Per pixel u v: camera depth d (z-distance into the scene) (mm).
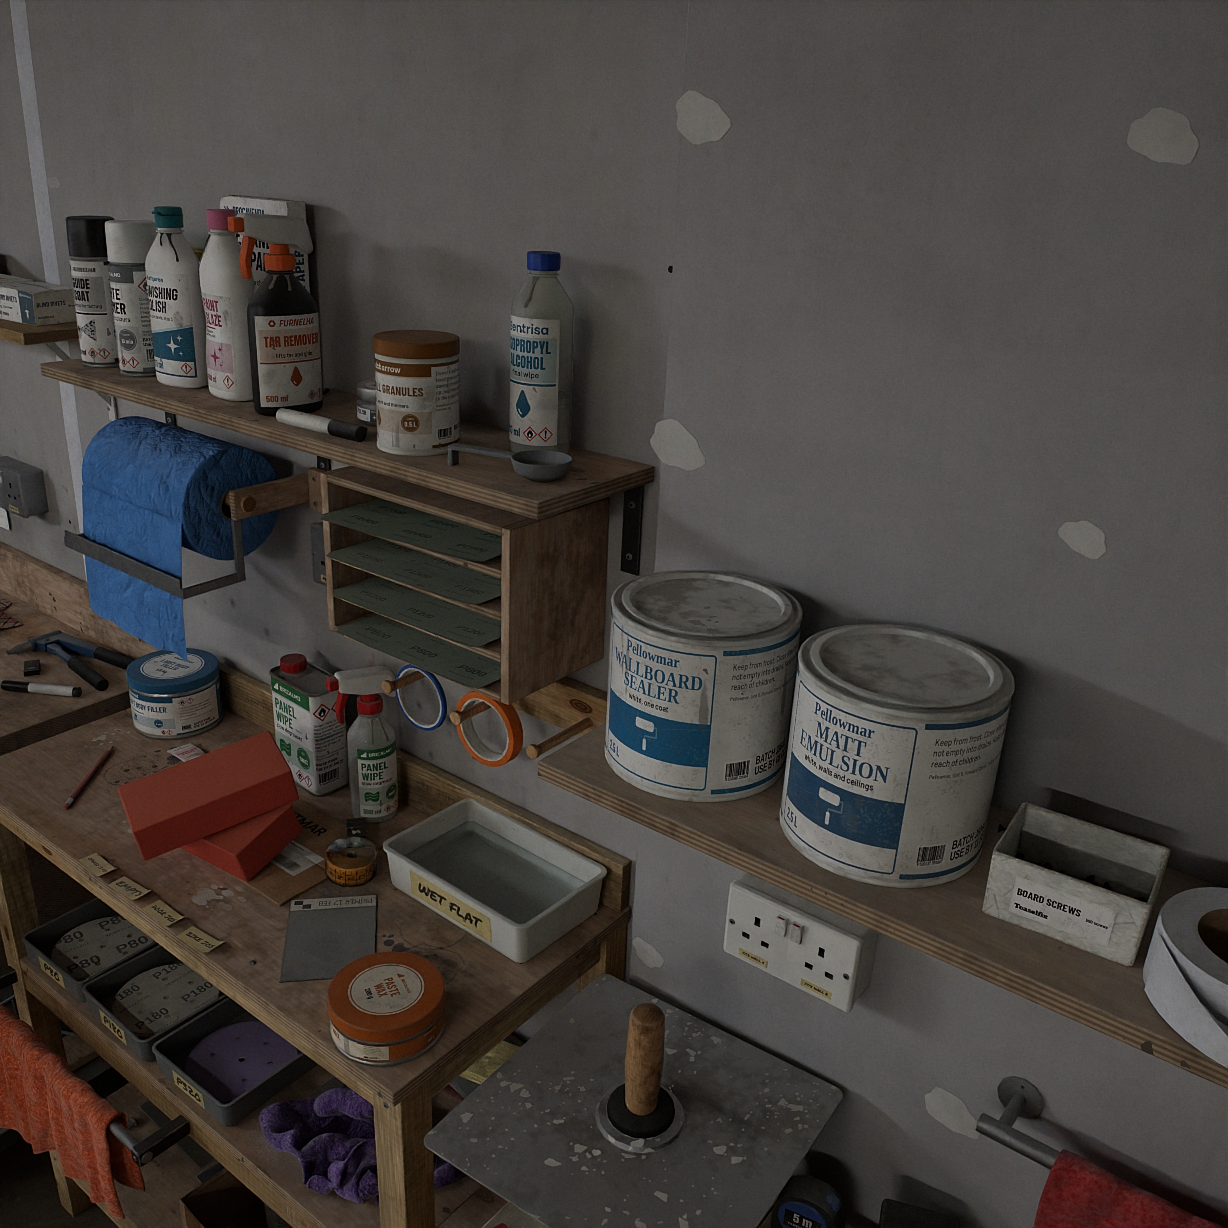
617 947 1424
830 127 901
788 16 895
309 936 1333
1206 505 810
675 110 1069
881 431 948
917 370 914
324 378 1493
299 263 1411
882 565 983
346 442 1233
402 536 1225
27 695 1859
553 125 1158
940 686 850
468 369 1329
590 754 1028
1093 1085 999
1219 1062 698
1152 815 898
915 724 806
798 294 959
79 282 1508
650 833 1249
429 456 1194
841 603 1019
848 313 937
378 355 1174
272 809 1446
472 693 1373
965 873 880
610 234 1154
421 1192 1215
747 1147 1092
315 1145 1390
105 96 1618
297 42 1349
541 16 1130
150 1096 1568
